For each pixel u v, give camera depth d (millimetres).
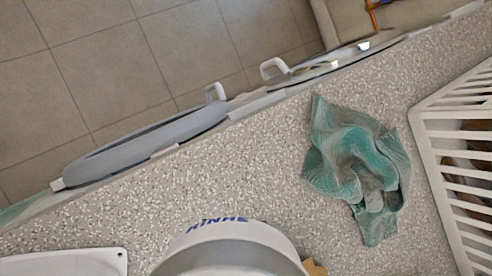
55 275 285
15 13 1056
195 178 386
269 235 160
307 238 448
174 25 1252
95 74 1152
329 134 415
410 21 1075
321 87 449
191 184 384
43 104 1091
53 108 1104
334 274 467
